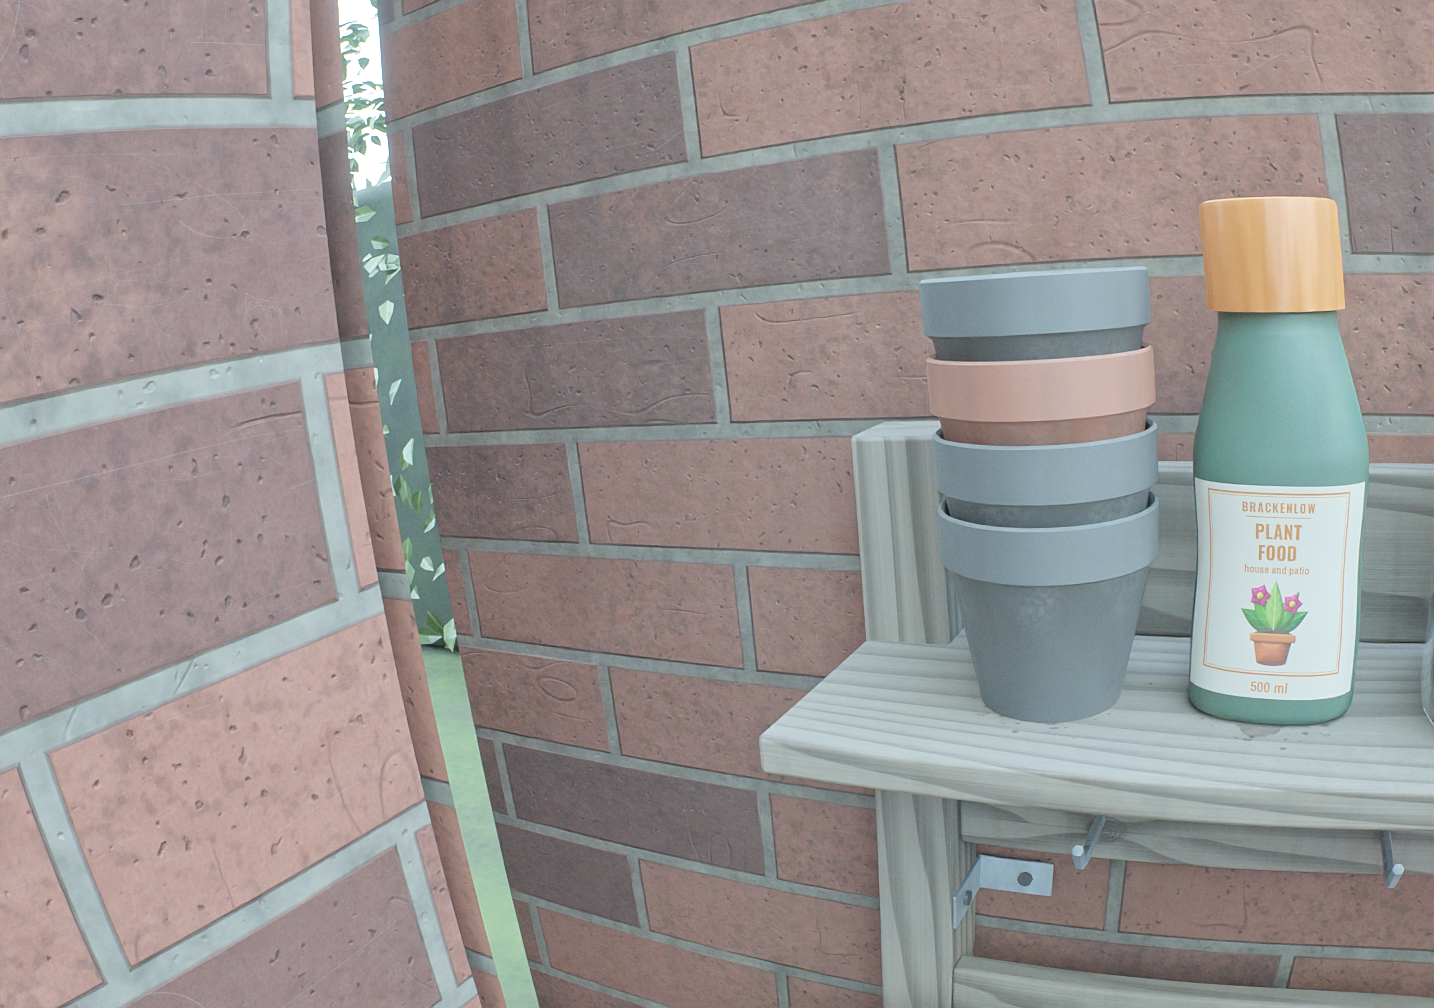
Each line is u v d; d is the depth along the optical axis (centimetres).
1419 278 36.6
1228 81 39.3
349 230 29.3
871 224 50.4
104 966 21.1
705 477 59.2
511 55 59.4
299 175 27.1
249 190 25.6
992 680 38.8
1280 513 32.1
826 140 50.5
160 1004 22.4
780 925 64.3
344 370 30.7
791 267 53.3
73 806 21.0
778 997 66.0
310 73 27.0
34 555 20.5
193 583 24.6
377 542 31.7
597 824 70.8
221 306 25.1
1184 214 42.2
